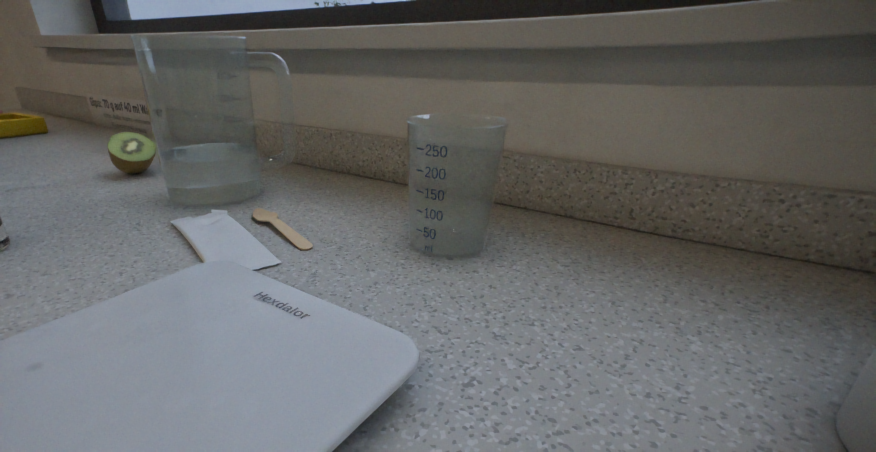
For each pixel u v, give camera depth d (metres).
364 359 0.198
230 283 0.263
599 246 0.355
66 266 0.326
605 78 0.373
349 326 0.222
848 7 0.272
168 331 0.218
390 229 0.390
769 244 0.334
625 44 0.337
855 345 0.238
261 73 0.615
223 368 0.193
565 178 0.403
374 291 0.291
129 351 0.204
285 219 0.414
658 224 0.372
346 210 0.436
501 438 0.181
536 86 0.407
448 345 0.238
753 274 0.310
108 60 0.852
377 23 0.609
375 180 0.534
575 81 0.387
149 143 0.570
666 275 0.310
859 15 0.271
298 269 0.320
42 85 1.080
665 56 0.345
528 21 0.370
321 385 0.183
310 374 0.189
